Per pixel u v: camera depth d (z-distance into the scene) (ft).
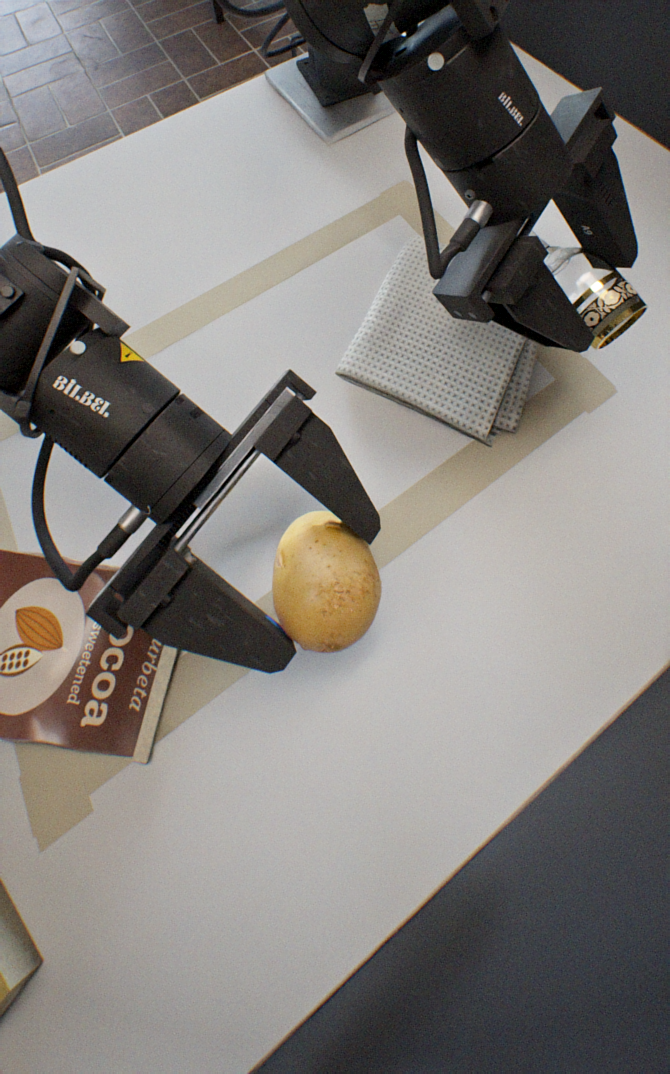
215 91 5.975
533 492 1.295
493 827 0.994
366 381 1.426
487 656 1.130
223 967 0.922
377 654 1.144
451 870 0.968
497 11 0.726
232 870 0.984
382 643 1.154
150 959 0.932
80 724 1.053
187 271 1.703
